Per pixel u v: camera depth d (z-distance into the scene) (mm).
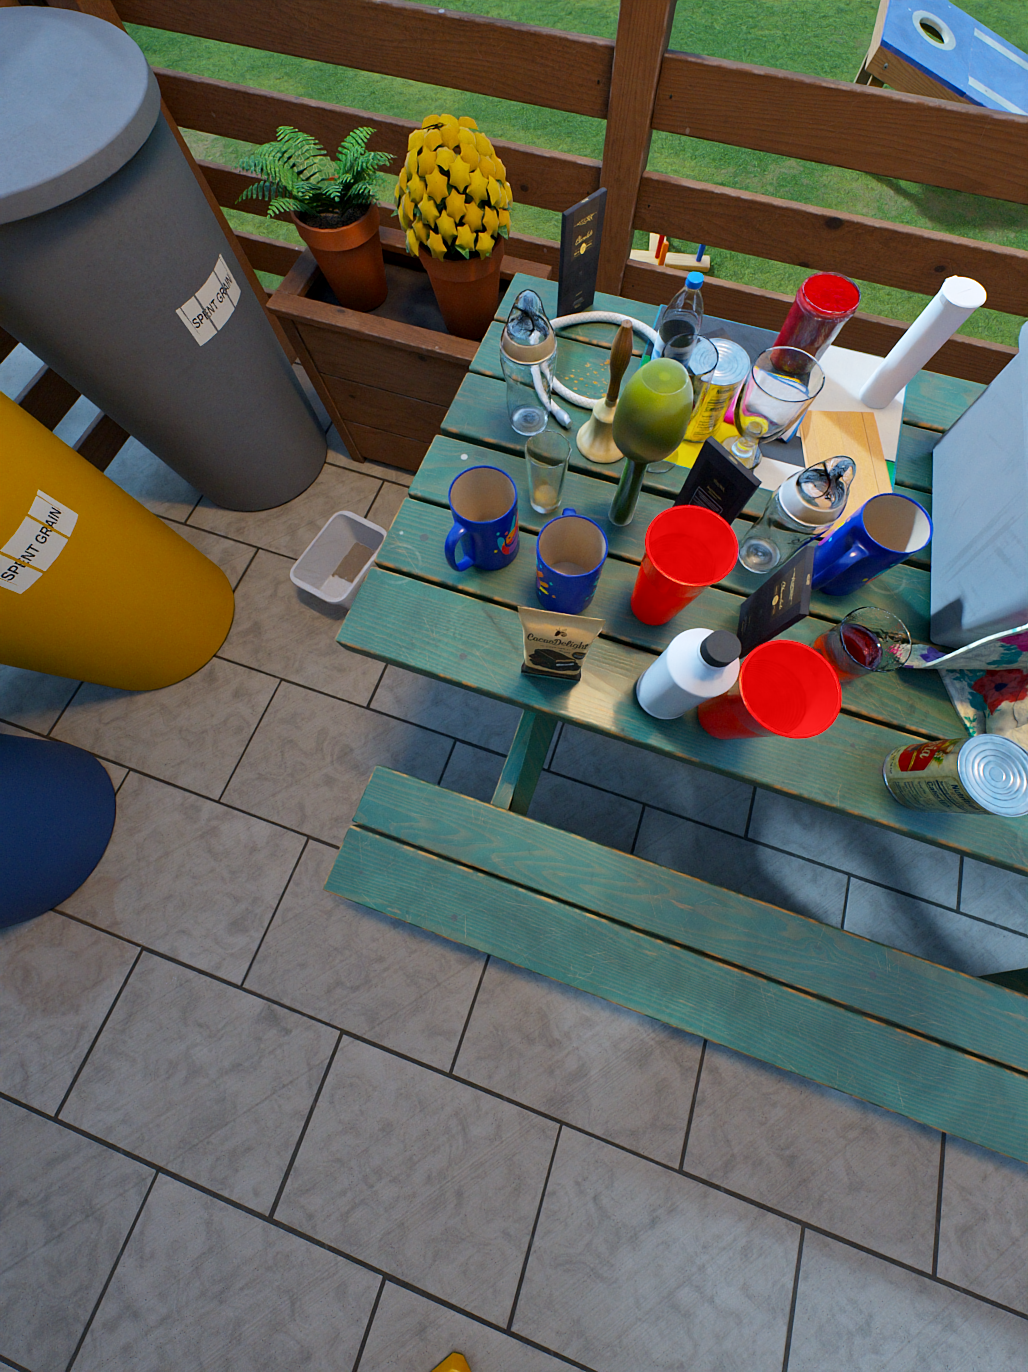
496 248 896
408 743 1242
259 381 1140
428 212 804
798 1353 899
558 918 725
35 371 1622
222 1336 907
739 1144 993
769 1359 897
